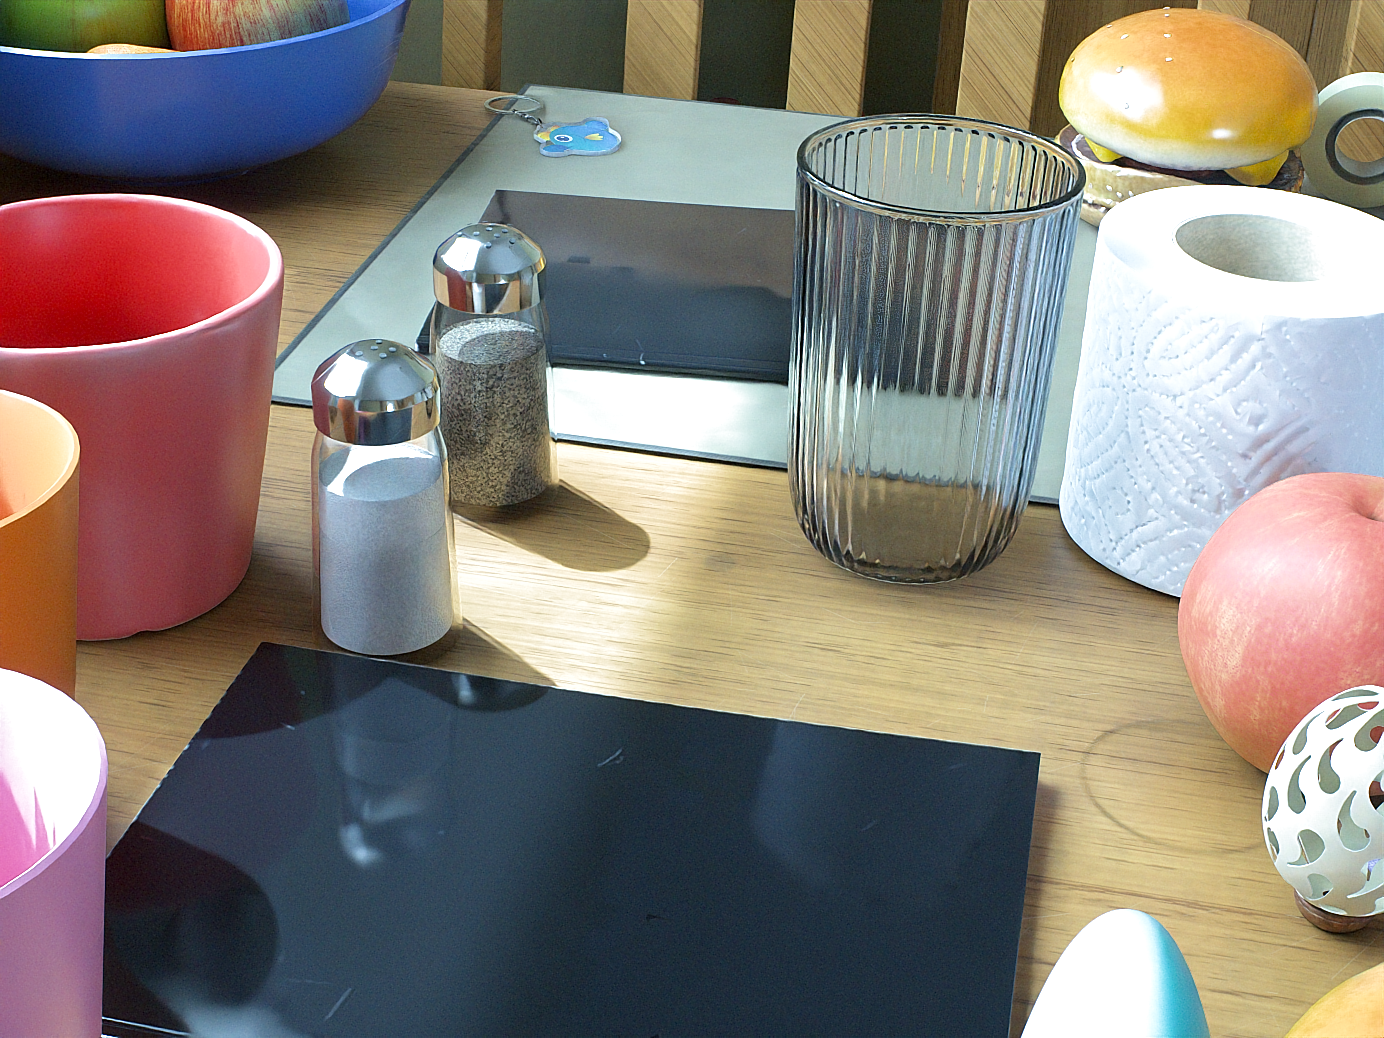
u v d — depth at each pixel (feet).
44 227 1.883
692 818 1.595
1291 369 1.789
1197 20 2.669
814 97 3.490
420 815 1.586
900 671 1.817
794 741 1.684
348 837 1.559
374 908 1.490
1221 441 1.836
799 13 3.443
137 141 2.567
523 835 1.569
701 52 8.512
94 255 1.907
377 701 1.715
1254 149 2.585
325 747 1.657
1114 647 1.863
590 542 1.992
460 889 1.512
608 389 2.270
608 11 7.260
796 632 1.866
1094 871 1.585
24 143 2.597
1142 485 1.900
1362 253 1.894
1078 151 2.744
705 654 1.829
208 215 1.874
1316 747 1.451
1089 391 1.945
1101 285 1.897
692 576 1.944
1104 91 2.625
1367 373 1.807
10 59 2.493
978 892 1.530
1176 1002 0.869
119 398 1.646
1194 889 1.570
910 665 1.826
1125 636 1.879
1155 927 0.913
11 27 2.764
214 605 1.855
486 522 2.018
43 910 1.039
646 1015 1.404
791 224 2.661
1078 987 0.912
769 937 1.478
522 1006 1.408
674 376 2.304
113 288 1.922
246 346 1.713
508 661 1.808
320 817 1.579
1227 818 1.649
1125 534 1.936
